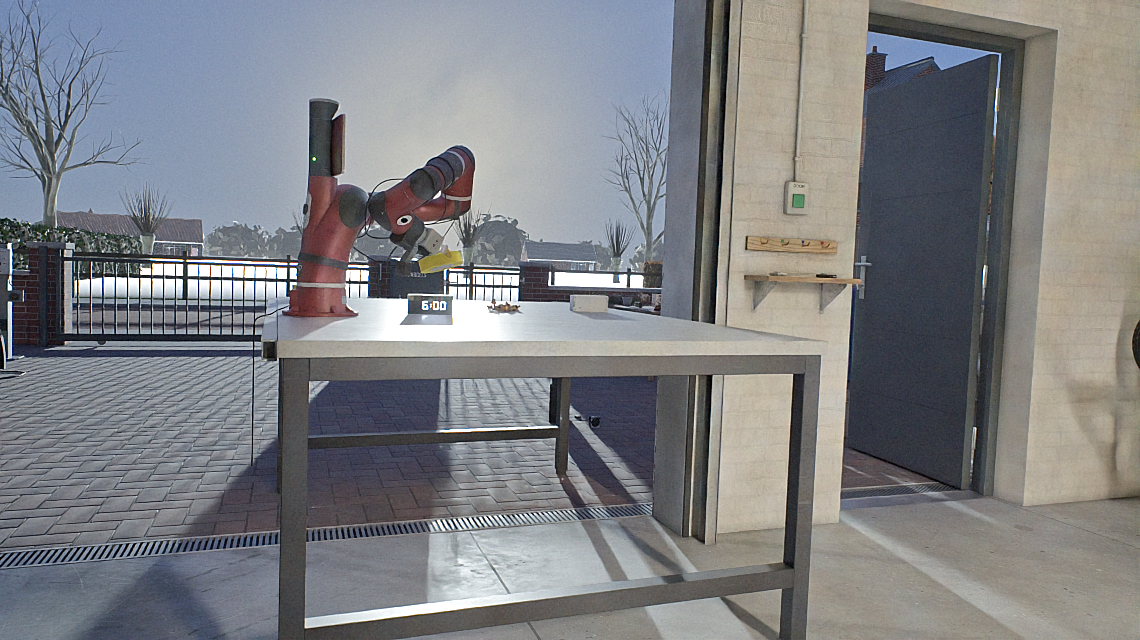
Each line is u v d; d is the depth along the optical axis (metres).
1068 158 3.394
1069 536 3.051
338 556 2.561
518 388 6.231
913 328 3.976
